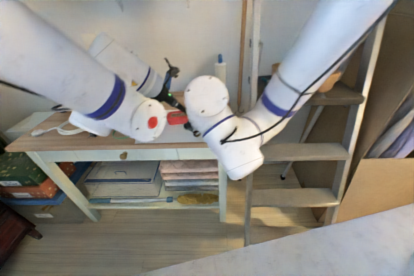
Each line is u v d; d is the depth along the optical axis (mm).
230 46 987
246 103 1208
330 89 678
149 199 1086
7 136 1444
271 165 1555
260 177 1458
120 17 912
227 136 404
